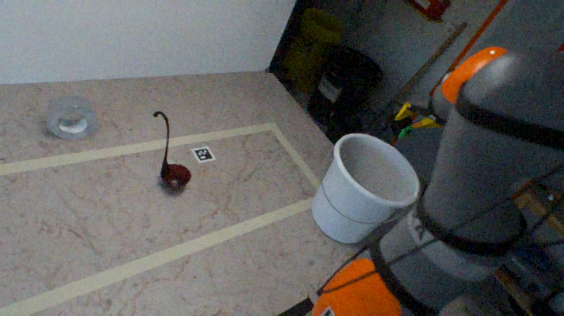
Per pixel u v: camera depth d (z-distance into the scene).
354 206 1.179
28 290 0.868
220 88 1.660
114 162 1.192
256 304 1.053
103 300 0.913
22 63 1.216
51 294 0.880
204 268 1.067
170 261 1.043
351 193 1.160
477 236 0.482
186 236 1.113
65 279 0.913
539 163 0.412
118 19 1.287
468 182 0.458
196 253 1.088
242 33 1.638
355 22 3.648
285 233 1.258
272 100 1.749
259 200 1.312
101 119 1.289
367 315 0.574
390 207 1.162
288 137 1.609
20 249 0.920
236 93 1.680
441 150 0.493
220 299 1.024
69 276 0.921
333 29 3.557
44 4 1.128
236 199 1.277
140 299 0.947
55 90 1.298
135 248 1.030
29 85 1.270
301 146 1.601
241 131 1.520
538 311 2.435
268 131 1.585
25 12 1.115
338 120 3.295
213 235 1.149
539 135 0.395
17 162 1.068
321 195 1.287
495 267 0.509
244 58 1.755
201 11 1.445
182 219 1.146
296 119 1.719
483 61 0.741
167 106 1.455
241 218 1.232
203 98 1.570
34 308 0.849
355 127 3.272
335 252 1.285
